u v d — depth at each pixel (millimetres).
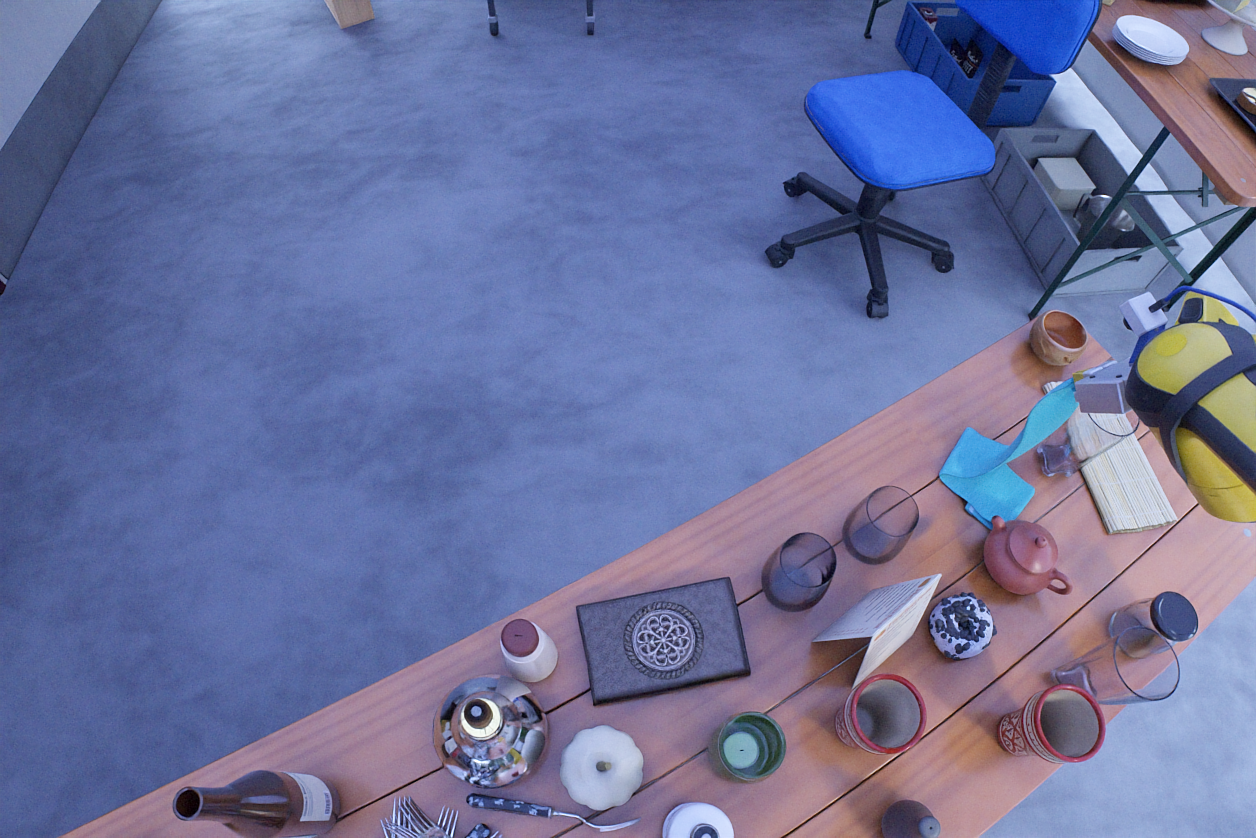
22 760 1373
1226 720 1393
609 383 1901
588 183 2316
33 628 1535
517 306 2041
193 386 1913
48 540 1660
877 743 676
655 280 2088
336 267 2140
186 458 1790
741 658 766
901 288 2075
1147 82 1420
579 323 2006
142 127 2600
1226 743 1367
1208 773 1336
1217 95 1406
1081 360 999
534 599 1599
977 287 2081
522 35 2839
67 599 1577
